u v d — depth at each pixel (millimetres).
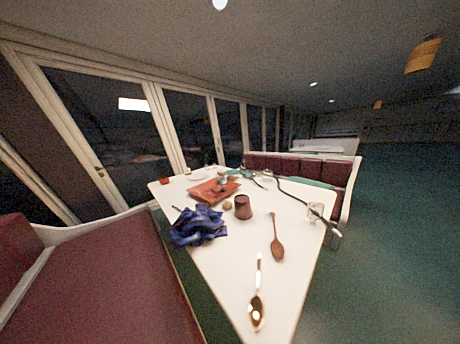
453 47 1362
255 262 298
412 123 4371
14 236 506
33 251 566
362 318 537
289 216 447
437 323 507
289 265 285
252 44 1061
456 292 592
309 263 285
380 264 736
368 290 626
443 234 893
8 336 346
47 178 961
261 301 224
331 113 5839
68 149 1008
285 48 1147
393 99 4186
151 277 466
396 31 1049
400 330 498
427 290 608
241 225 423
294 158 1186
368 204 1296
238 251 329
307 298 615
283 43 1080
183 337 319
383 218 1089
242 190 688
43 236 644
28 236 564
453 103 3727
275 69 1517
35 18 710
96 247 627
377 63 1581
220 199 609
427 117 4122
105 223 811
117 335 331
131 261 536
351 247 854
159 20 783
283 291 239
